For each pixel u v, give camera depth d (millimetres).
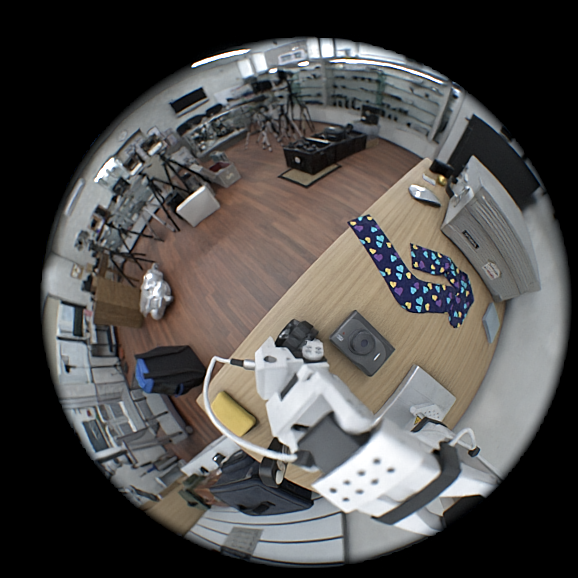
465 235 191
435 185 276
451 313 214
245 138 1834
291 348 181
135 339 1224
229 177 1322
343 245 263
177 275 1259
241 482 185
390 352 197
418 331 223
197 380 898
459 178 203
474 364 186
